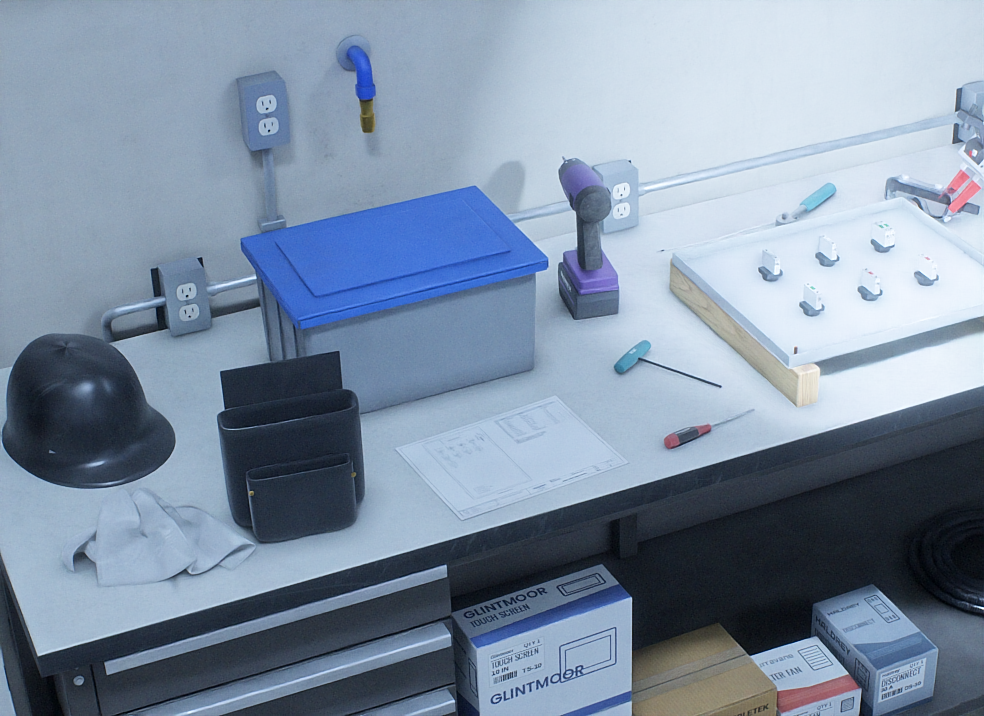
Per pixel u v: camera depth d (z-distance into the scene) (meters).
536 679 3.052
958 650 3.566
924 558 3.746
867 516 3.935
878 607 3.493
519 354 3.082
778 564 3.811
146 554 2.714
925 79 3.750
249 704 2.735
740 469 2.901
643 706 3.245
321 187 3.323
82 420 2.872
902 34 3.676
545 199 3.522
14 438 2.946
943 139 3.840
